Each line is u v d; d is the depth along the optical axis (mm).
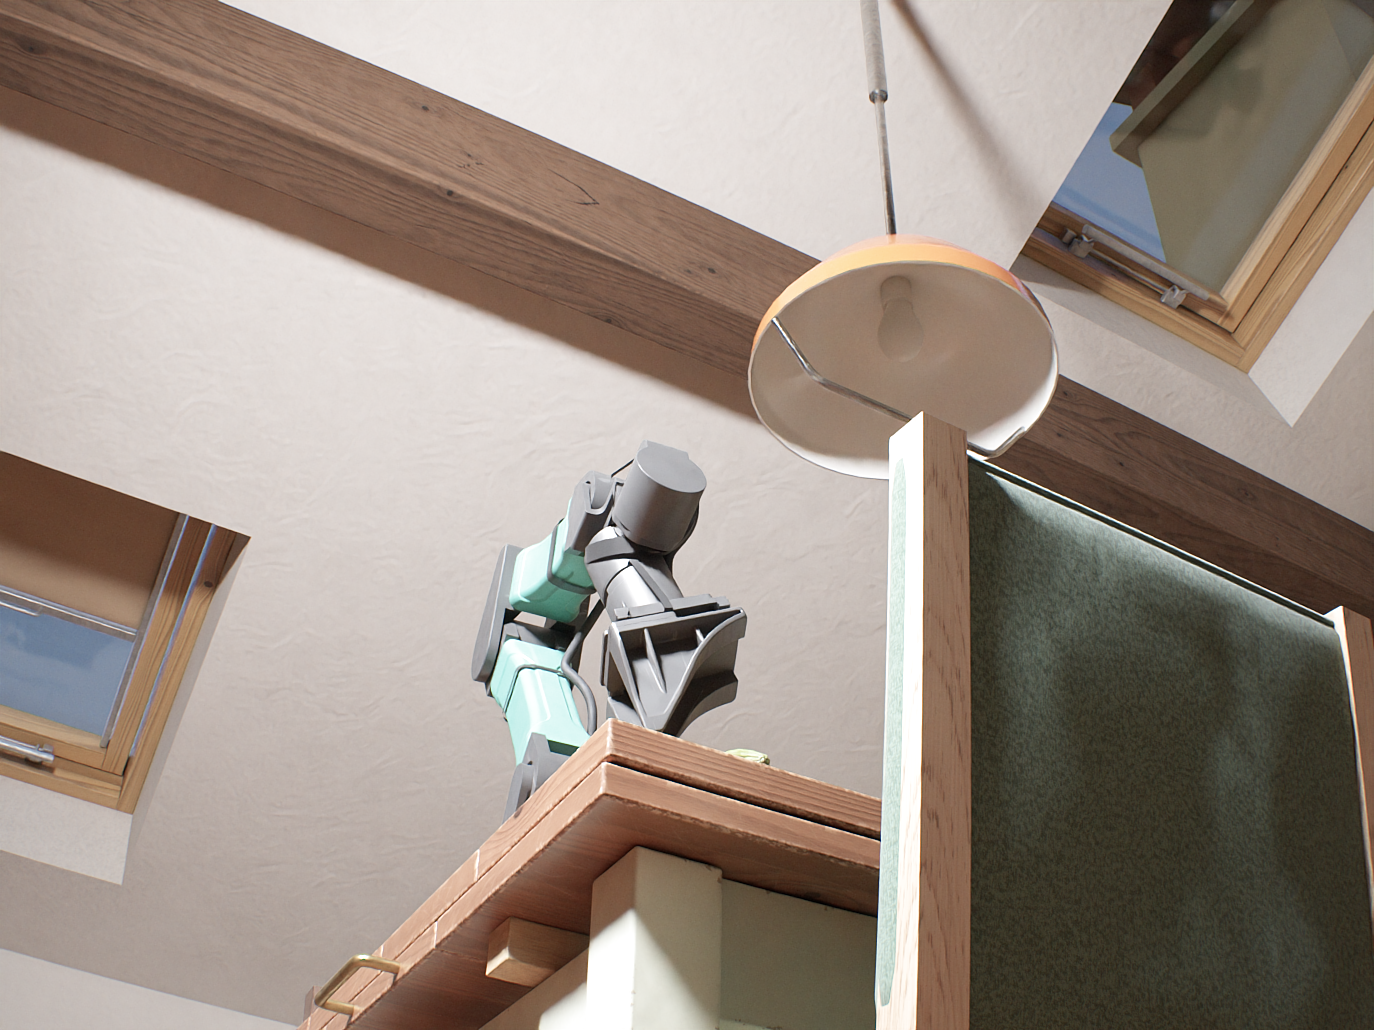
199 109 2222
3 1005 3311
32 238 2465
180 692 3239
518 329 2711
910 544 895
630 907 881
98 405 2659
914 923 776
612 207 2513
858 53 2516
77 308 2550
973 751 843
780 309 1776
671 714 1058
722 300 2532
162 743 3295
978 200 2701
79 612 3257
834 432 2012
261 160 2302
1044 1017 800
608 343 2753
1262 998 882
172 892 3345
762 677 3243
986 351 1959
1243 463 3123
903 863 802
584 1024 920
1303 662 1028
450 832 3359
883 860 819
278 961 3517
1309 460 3146
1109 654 925
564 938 1007
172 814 3216
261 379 2685
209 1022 3549
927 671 846
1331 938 934
